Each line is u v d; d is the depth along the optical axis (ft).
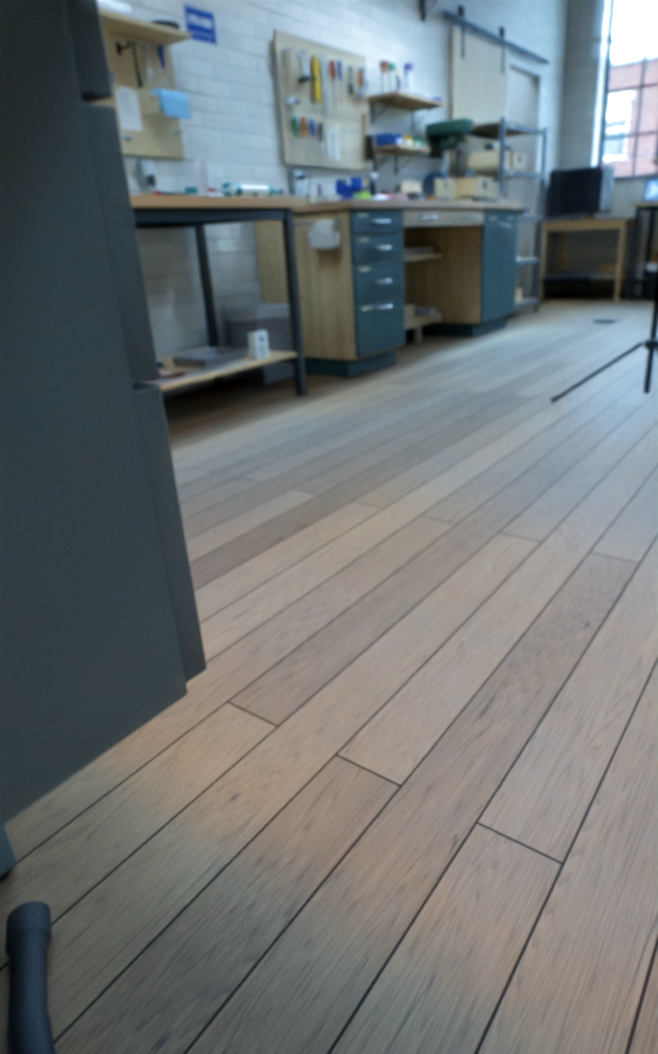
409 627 4.223
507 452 7.433
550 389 10.221
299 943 2.342
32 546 0.920
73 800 3.022
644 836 2.672
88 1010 2.172
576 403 9.325
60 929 2.440
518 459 7.185
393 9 14.197
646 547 5.069
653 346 8.370
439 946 2.304
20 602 0.921
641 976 2.173
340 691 3.661
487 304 15.471
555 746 3.173
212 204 8.315
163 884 2.593
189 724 3.471
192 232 11.001
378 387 11.031
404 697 3.582
